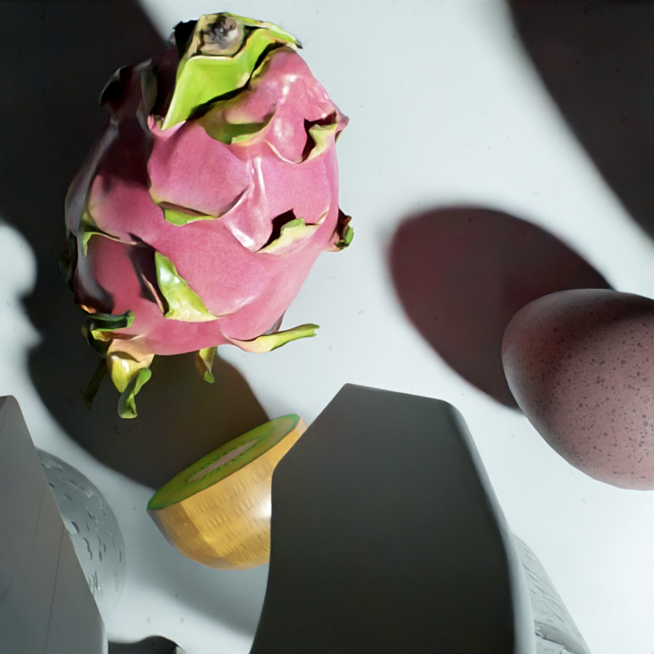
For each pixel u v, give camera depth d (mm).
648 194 272
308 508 84
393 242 272
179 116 175
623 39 268
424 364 276
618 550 281
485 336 275
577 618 283
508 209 272
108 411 276
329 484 88
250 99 175
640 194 272
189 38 165
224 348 274
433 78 268
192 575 280
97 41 266
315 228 205
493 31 267
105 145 198
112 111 197
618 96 269
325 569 75
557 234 273
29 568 112
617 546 281
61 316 273
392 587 72
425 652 65
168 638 282
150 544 279
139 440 277
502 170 271
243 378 275
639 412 218
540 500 280
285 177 191
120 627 282
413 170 271
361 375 276
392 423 101
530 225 272
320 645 66
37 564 115
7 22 265
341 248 228
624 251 273
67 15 265
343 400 107
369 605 70
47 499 126
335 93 268
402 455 94
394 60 268
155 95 182
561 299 239
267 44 179
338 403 106
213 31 166
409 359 275
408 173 271
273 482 88
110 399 275
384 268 273
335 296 273
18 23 265
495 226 272
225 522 223
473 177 271
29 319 273
